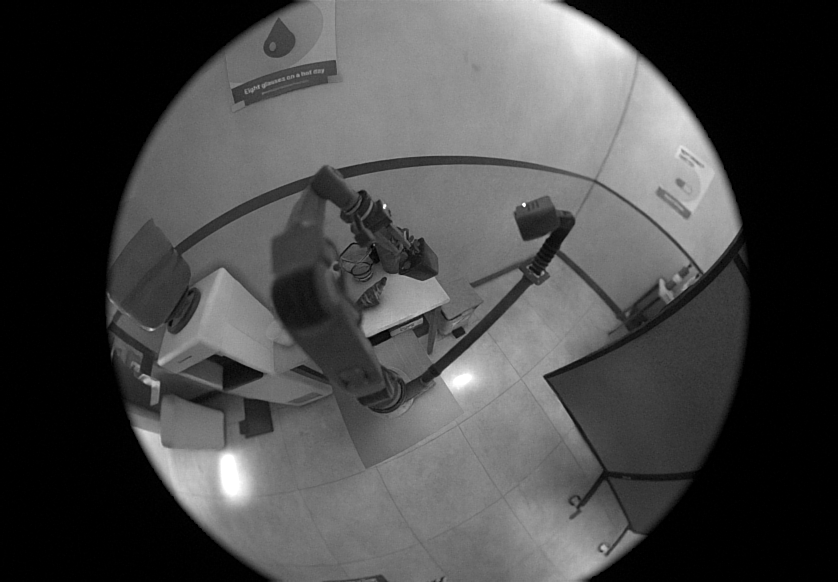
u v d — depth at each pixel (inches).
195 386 24.00
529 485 26.95
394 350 21.56
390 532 20.27
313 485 25.04
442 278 49.88
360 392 9.26
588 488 22.45
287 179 15.27
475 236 42.56
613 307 60.52
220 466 18.64
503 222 43.52
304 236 5.62
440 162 23.66
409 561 14.97
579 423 28.61
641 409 14.65
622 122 25.07
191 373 11.00
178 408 13.98
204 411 22.21
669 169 18.94
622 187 39.46
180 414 13.82
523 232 9.68
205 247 13.07
